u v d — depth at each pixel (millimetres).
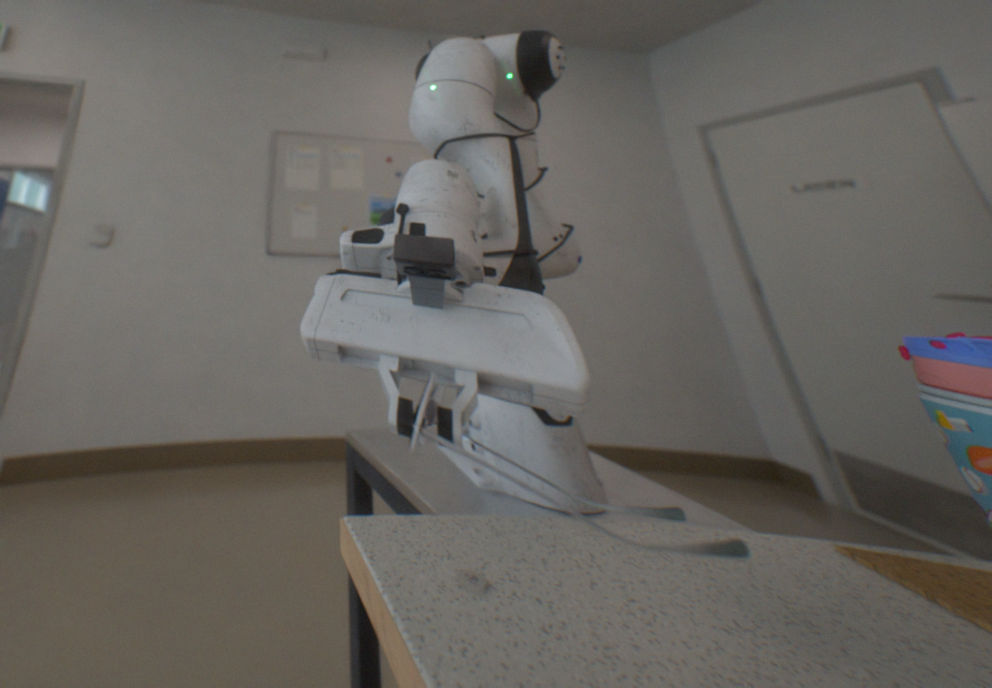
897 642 389
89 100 2726
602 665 317
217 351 2431
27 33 2788
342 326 377
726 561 444
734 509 2364
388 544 403
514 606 351
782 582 430
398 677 319
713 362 2918
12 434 2197
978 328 2221
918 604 439
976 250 2229
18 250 7570
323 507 1958
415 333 362
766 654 350
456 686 290
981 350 376
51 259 2429
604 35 3356
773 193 2811
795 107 2763
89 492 2058
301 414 2416
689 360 2894
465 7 3026
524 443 647
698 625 363
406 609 338
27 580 1566
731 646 351
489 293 376
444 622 331
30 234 7943
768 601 403
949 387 377
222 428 2336
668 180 3281
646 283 3004
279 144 2839
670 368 2858
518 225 544
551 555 412
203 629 1368
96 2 2932
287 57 3060
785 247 2749
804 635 375
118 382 2317
